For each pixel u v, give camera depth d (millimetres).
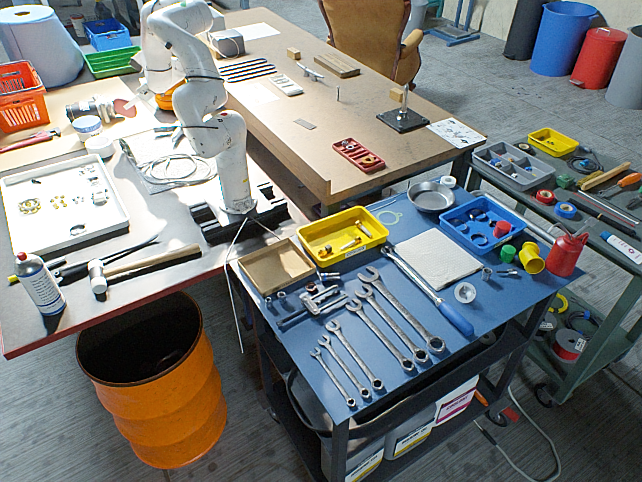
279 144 1617
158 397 1398
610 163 1666
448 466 1709
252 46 2403
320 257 1309
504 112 3760
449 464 1714
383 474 1526
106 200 1578
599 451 1752
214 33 2296
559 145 1752
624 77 3689
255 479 1677
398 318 1153
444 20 5465
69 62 2273
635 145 3367
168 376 1365
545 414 1858
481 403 1710
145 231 1476
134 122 2000
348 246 1326
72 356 2064
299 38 2489
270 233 1467
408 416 1282
